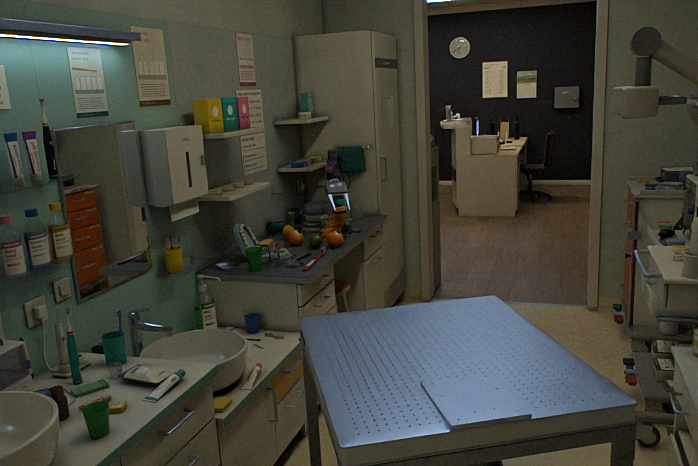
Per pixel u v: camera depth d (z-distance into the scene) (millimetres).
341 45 3982
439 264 5167
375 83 3976
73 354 2008
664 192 3538
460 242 6591
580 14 9159
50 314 2165
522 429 1551
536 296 4831
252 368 2499
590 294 4454
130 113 2545
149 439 1826
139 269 2599
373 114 4023
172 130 2604
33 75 2074
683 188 3005
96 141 2343
